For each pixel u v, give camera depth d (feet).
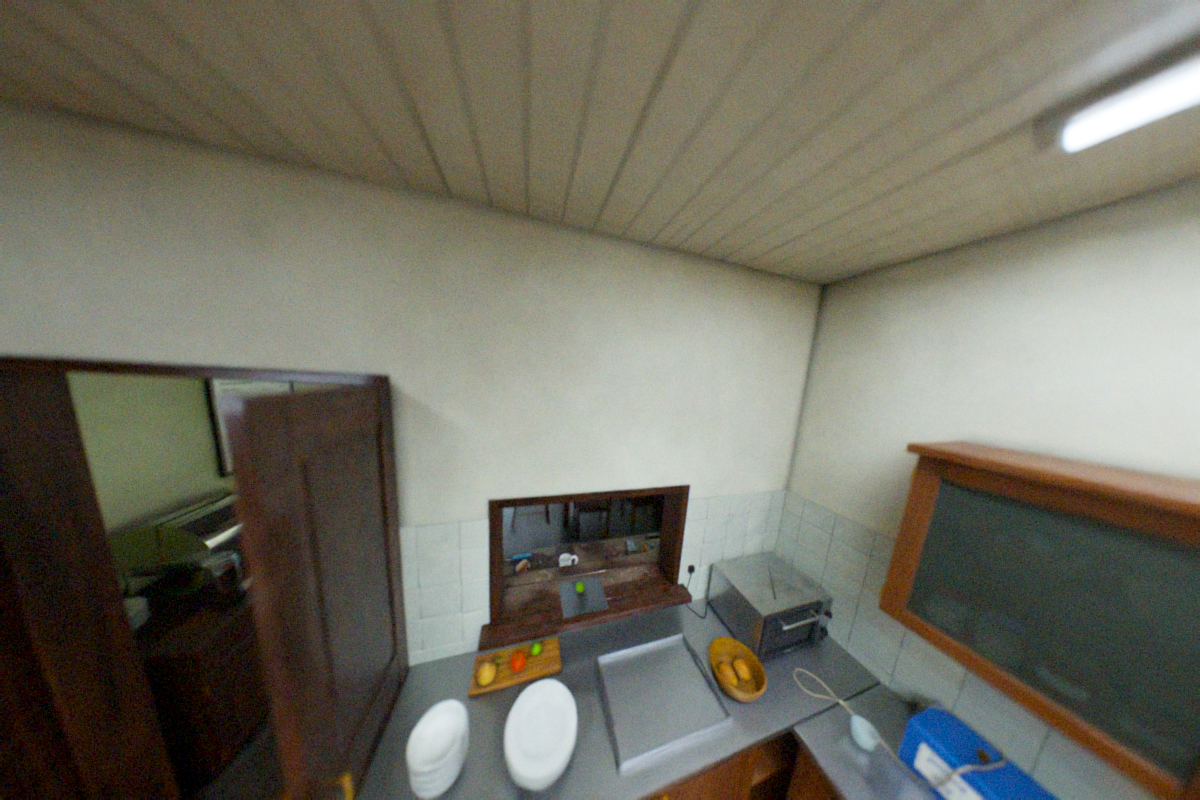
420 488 3.059
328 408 1.923
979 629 2.209
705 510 4.386
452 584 3.335
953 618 2.350
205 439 5.160
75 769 2.496
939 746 2.475
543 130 1.865
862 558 3.741
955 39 1.232
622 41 1.333
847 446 3.977
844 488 4.000
